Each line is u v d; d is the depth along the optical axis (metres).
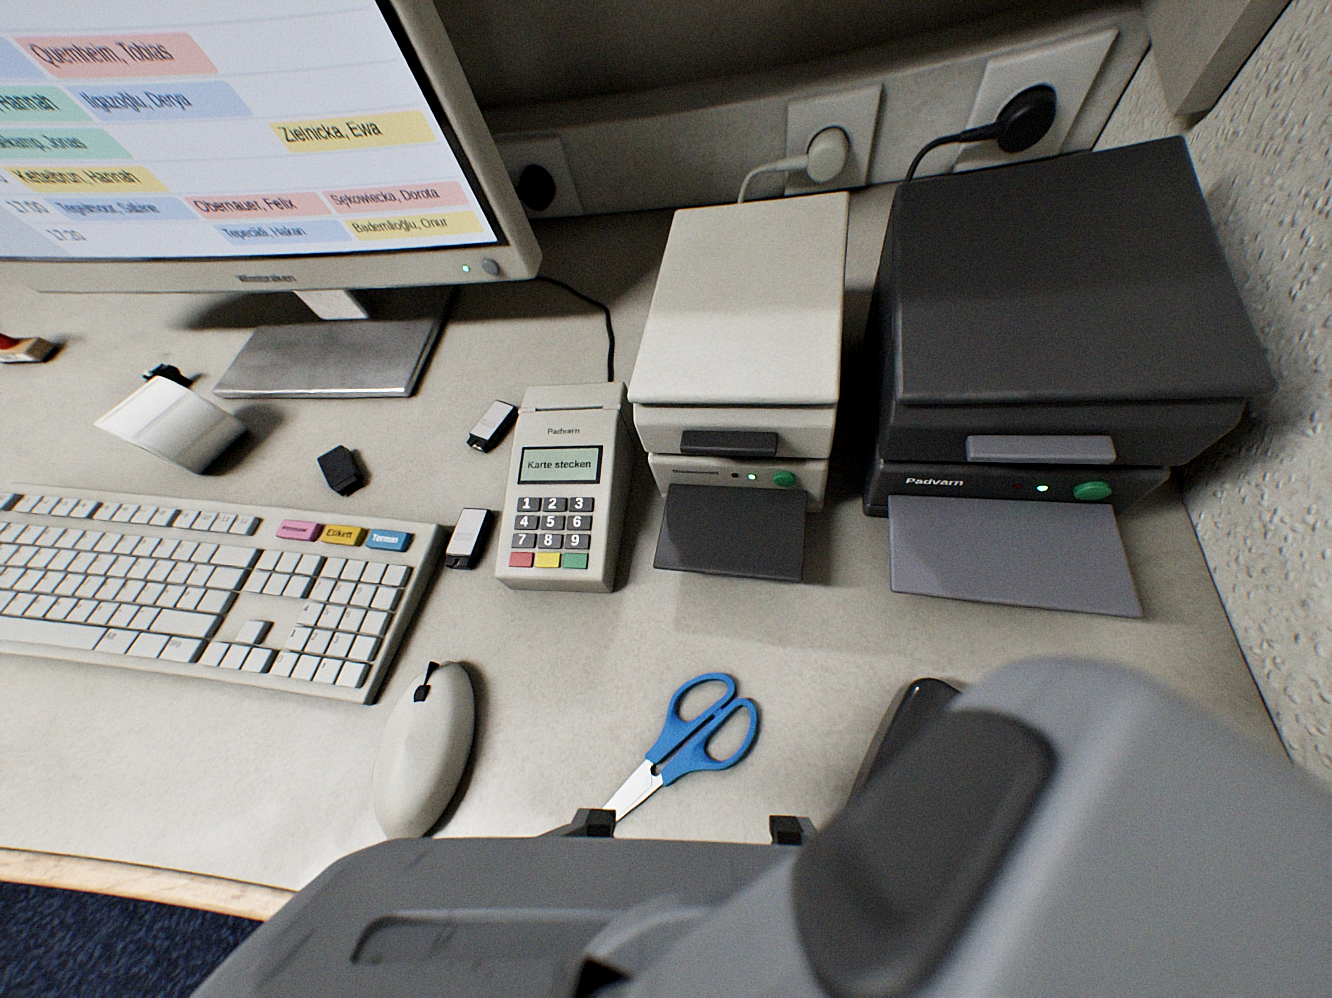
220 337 0.667
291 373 0.589
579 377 0.523
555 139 0.581
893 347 0.306
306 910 0.127
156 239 0.515
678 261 0.372
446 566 0.442
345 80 0.373
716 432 0.325
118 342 0.693
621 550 0.417
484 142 0.407
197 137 0.426
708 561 0.353
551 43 0.567
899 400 0.282
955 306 0.302
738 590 0.381
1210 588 0.330
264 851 0.360
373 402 0.562
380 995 0.101
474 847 0.152
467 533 0.439
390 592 0.412
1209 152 0.384
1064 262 0.301
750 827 0.310
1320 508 0.282
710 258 0.366
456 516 0.466
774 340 0.317
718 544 0.357
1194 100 0.384
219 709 0.417
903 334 0.300
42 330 0.728
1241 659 0.311
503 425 0.497
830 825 0.063
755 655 0.356
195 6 0.358
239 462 0.552
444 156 0.402
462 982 0.102
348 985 0.104
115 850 0.381
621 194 0.625
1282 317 0.312
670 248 0.380
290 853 0.356
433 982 0.103
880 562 0.372
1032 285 0.298
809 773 0.317
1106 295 0.285
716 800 0.320
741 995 0.051
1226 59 0.368
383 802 0.331
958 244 0.324
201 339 0.671
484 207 0.431
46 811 0.405
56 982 1.064
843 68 0.518
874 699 0.330
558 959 0.112
